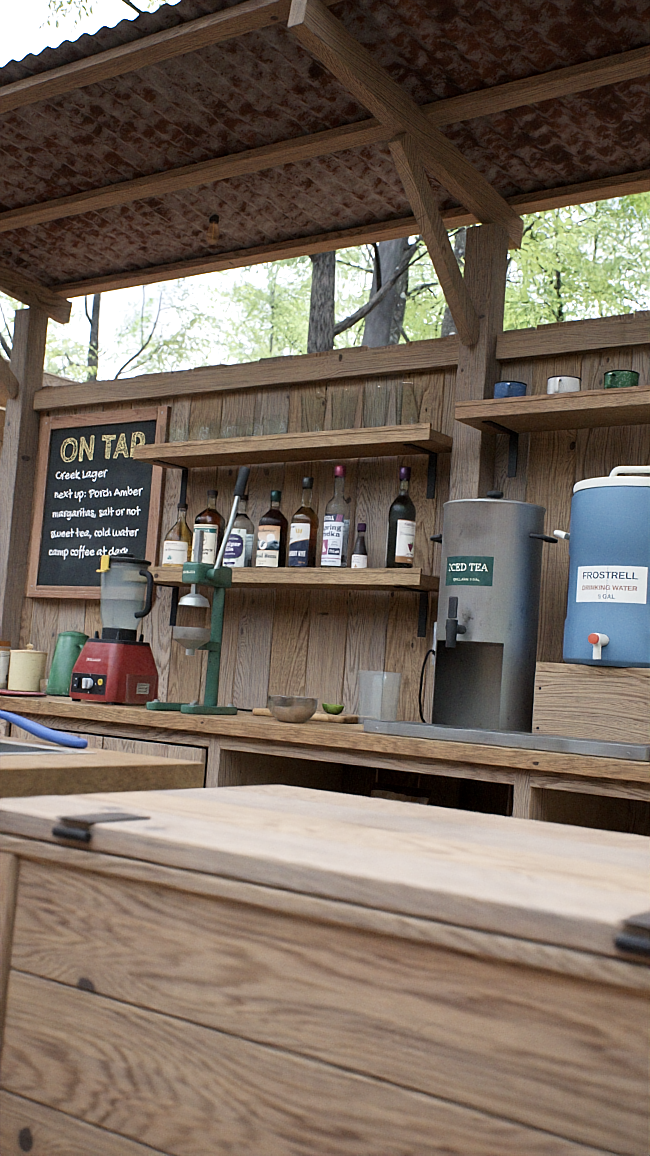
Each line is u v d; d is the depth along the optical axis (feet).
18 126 11.371
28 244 13.966
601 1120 2.413
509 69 9.418
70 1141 3.244
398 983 2.713
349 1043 2.771
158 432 13.286
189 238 13.202
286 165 11.372
